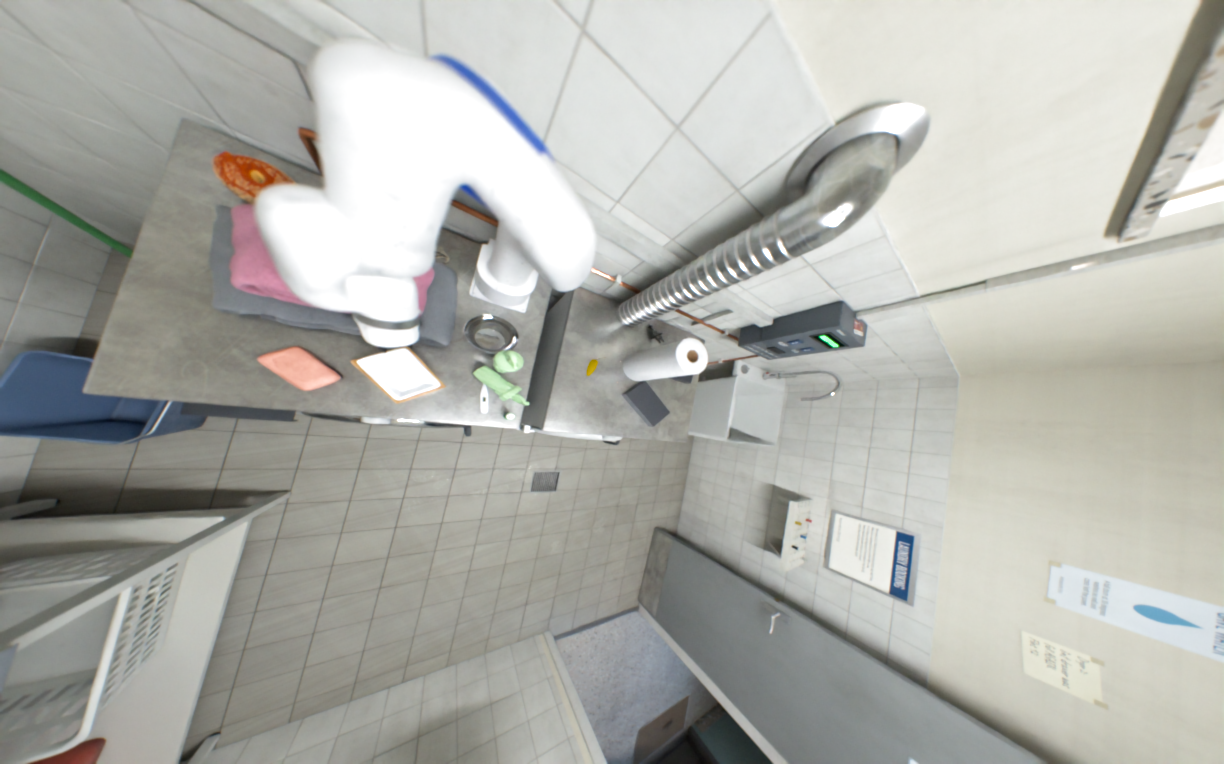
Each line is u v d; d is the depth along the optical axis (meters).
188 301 0.386
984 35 0.252
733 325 0.963
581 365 0.740
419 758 1.062
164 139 0.463
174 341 0.381
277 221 0.200
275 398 0.435
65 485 0.833
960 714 0.892
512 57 0.303
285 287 0.364
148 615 0.730
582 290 0.730
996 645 1.025
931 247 0.510
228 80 0.360
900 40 0.260
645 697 2.295
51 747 0.602
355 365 0.460
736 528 1.963
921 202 0.423
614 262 0.668
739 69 0.291
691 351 0.665
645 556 2.215
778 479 1.794
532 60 0.303
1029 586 0.995
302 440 1.108
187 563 0.835
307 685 1.151
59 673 0.726
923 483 1.259
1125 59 0.256
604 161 0.411
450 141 0.176
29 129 0.475
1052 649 0.935
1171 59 0.253
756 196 0.440
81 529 0.736
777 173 0.399
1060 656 0.922
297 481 1.105
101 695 0.630
